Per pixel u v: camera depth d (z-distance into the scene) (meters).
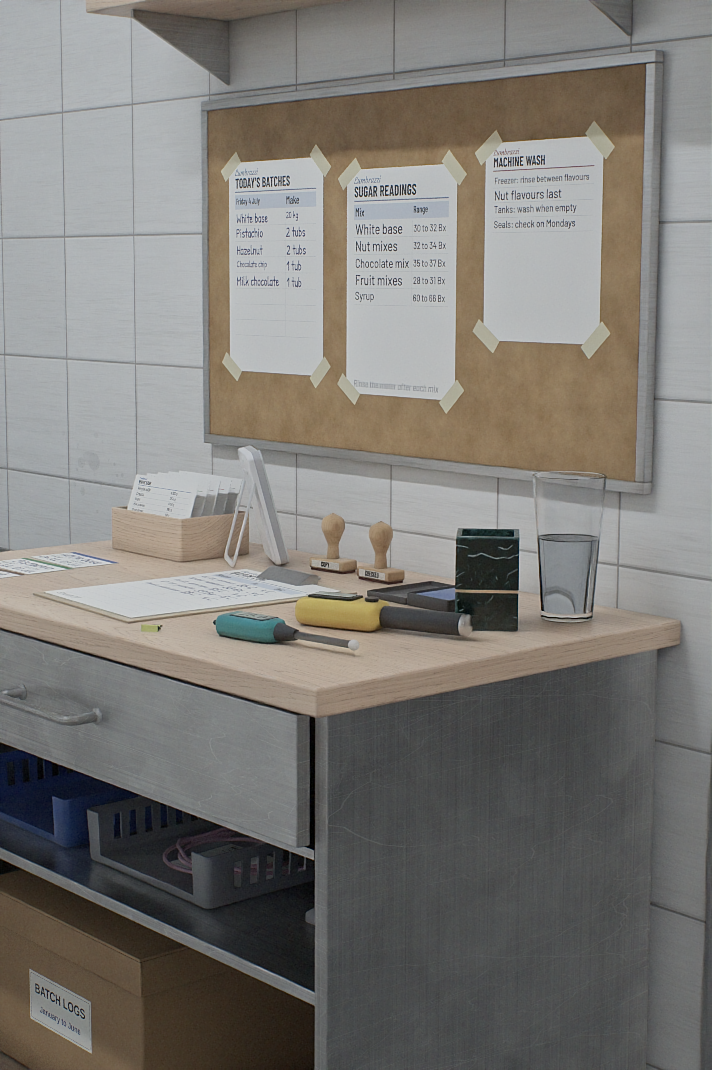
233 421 2.664
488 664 1.875
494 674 1.883
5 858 2.303
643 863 2.114
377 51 2.382
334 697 1.738
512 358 2.230
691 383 2.044
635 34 2.059
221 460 2.717
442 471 2.361
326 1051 1.811
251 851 2.113
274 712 1.792
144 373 2.848
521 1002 1.998
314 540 2.570
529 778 1.966
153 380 2.831
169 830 2.345
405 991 1.875
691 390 2.045
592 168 2.105
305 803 1.785
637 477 2.094
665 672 2.110
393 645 1.926
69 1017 2.375
